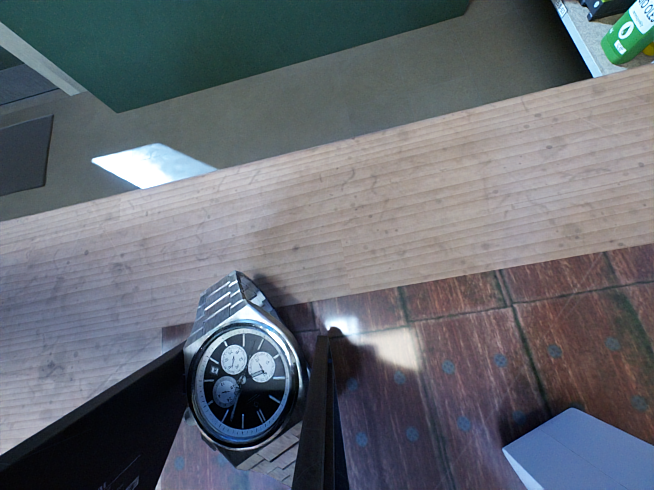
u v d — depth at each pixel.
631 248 0.116
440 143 0.144
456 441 0.110
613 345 0.109
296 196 0.150
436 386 0.115
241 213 0.153
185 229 0.157
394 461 0.111
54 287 0.162
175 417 0.087
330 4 1.119
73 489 0.053
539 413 0.107
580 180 0.127
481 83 1.158
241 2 1.060
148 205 0.165
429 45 1.249
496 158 0.137
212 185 0.161
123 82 1.304
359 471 0.113
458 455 0.108
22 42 1.275
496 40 1.197
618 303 0.112
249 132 1.298
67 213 0.174
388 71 1.252
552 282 0.118
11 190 1.452
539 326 0.115
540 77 1.120
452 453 0.109
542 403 0.108
